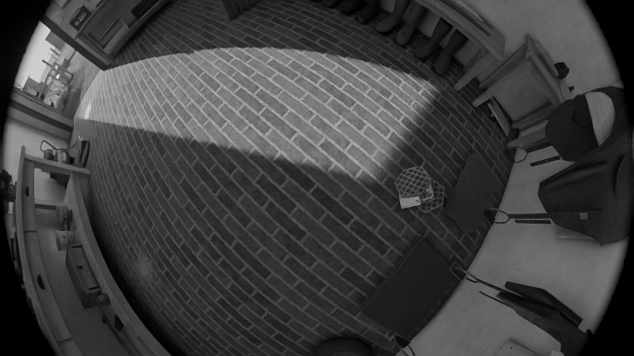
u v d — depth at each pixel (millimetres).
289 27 1076
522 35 459
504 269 561
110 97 1051
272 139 937
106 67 1147
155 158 930
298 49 1036
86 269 505
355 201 886
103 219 857
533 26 345
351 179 903
